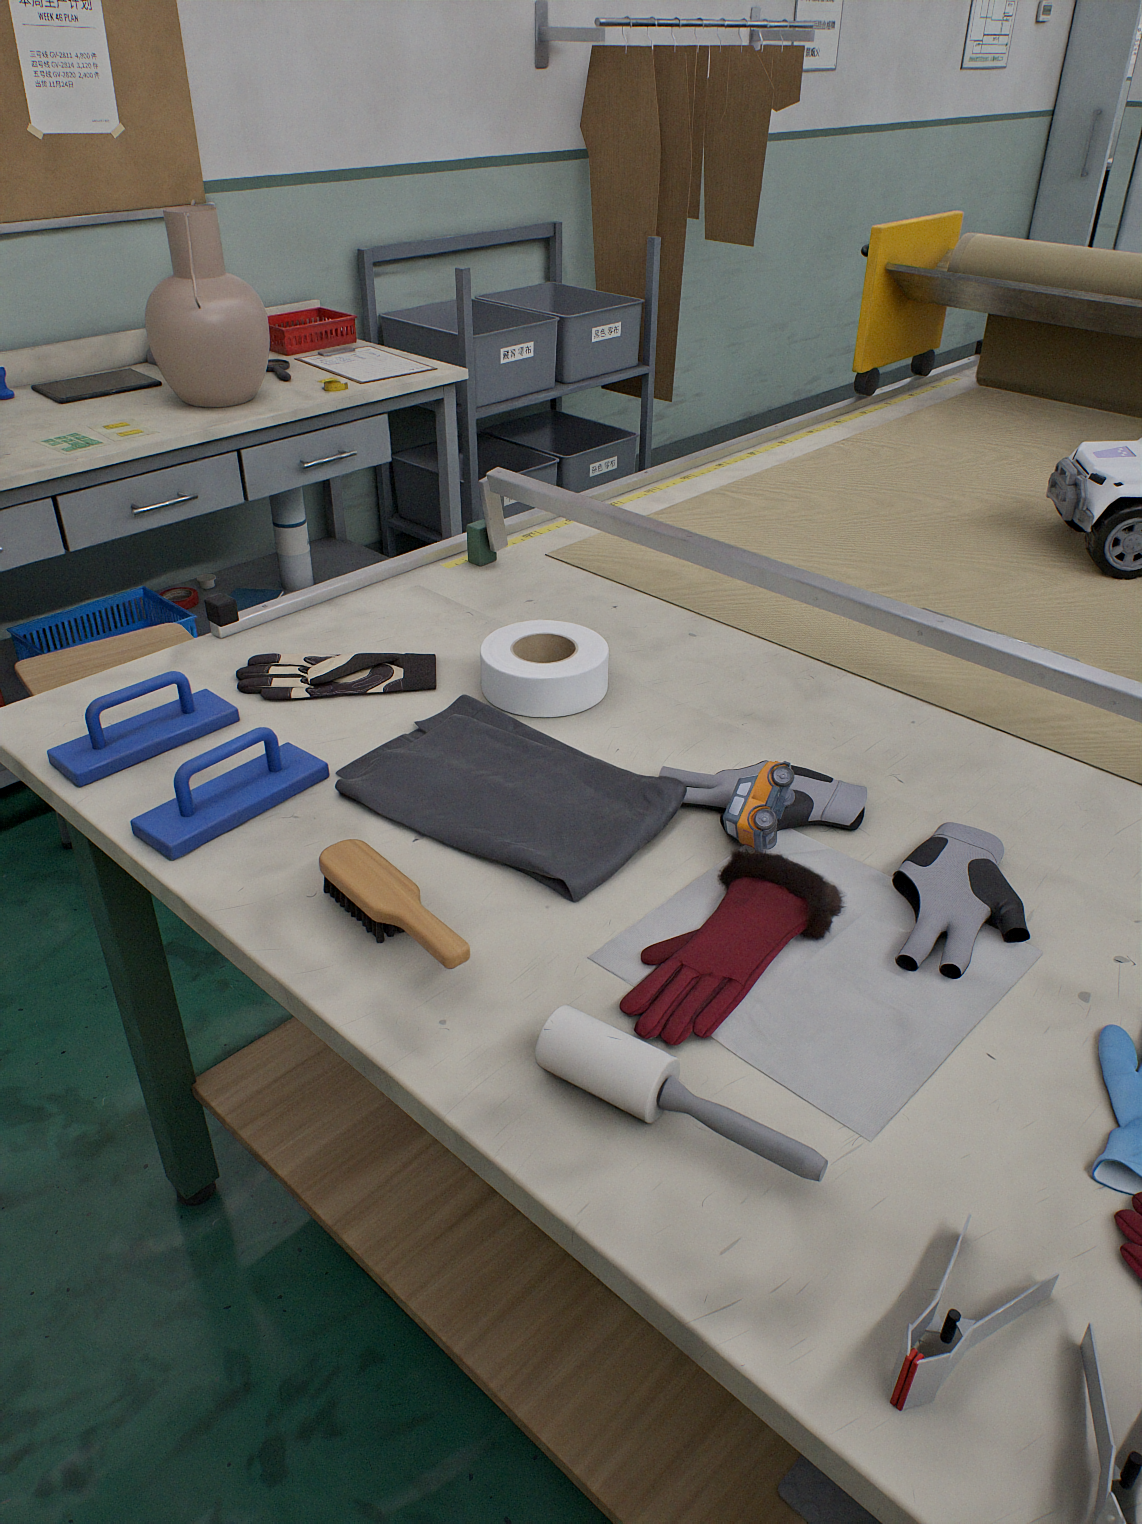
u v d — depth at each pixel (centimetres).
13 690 274.3
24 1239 173.5
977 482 209.1
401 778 123.9
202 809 117.3
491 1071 90.8
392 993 98.0
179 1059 163.8
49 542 235.9
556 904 108.1
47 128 261.7
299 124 305.7
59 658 232.4
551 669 135.9
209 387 257.2
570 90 366.0
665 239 375.8
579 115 372.5
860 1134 85.9
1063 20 568.2
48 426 250.0
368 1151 157.9
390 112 323.5
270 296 318.5
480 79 340.6
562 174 376.7
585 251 397.0
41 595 303.8
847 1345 72.2
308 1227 175.8
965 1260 77.3
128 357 293.3
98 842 119.6
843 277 515.3
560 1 350.4
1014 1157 84.4
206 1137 173.9
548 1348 134.6
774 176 454.4
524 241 375.9
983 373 260.9
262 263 313.1
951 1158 84.3
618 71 350.0
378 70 316.1
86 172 271.2
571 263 394.4
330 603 163.5
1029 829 119.0
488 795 121.3
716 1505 120.5
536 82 355.4
